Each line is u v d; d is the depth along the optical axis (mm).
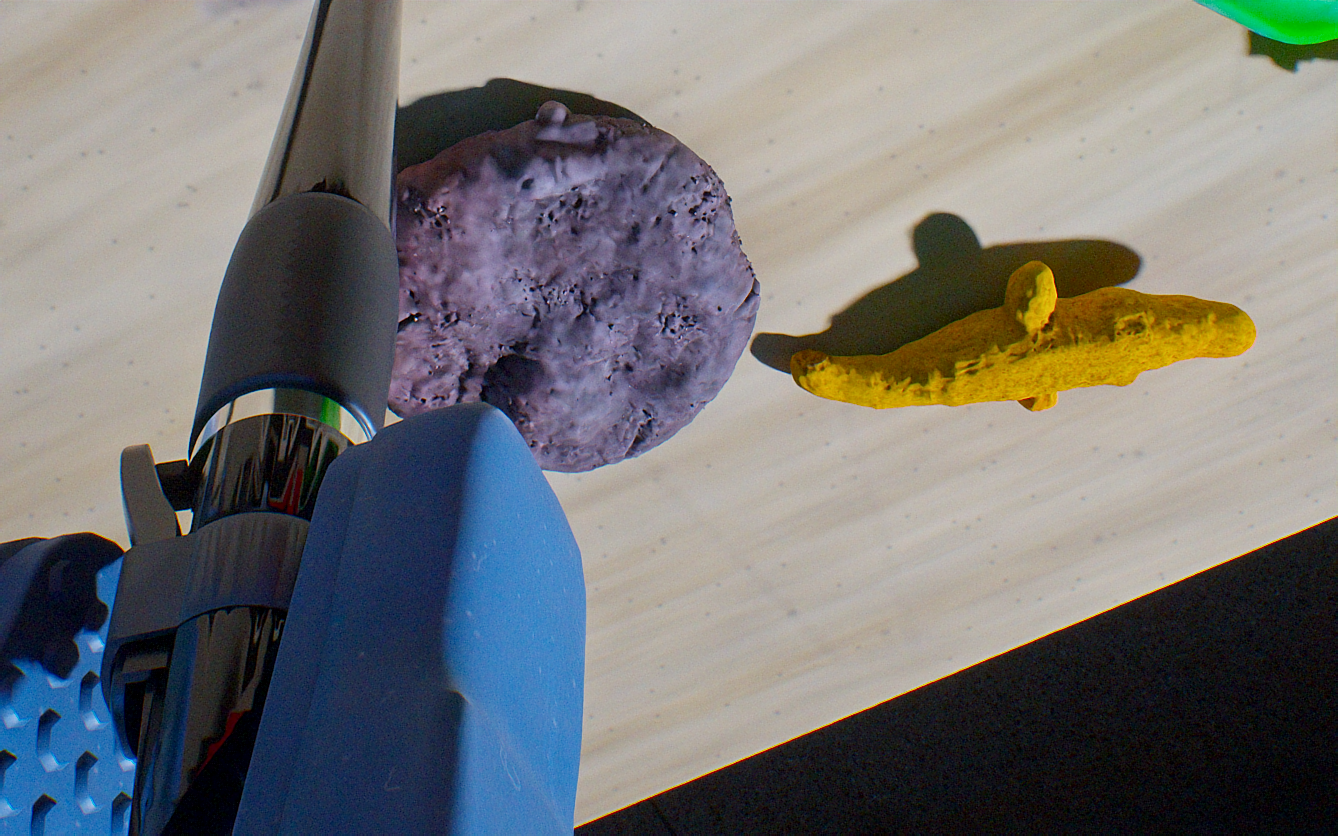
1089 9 212
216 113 207
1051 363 219
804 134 216
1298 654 1479
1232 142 223
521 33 206
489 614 78
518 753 75
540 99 210
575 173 202
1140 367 219
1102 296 221
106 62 203
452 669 73
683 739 261
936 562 250
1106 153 221
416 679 72
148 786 76
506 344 210
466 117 210
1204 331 218
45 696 89
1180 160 223
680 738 261
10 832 83
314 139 134
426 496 83
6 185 209
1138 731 1503
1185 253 230
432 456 85
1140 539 252
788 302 227
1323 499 252
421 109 209
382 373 110
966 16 211
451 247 203
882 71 213
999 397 222
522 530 86
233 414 100
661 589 248
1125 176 223
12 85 203
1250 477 249
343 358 106
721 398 233
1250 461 247
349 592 78
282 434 97
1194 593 1435
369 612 76
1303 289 234
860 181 220
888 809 1517
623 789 265
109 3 199
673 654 253
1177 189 225
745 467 239
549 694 82
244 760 78
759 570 248
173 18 201
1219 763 1531
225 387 103
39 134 206
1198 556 255
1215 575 1428
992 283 229
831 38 210
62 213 211
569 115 206
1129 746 1510
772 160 217
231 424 99
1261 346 238
